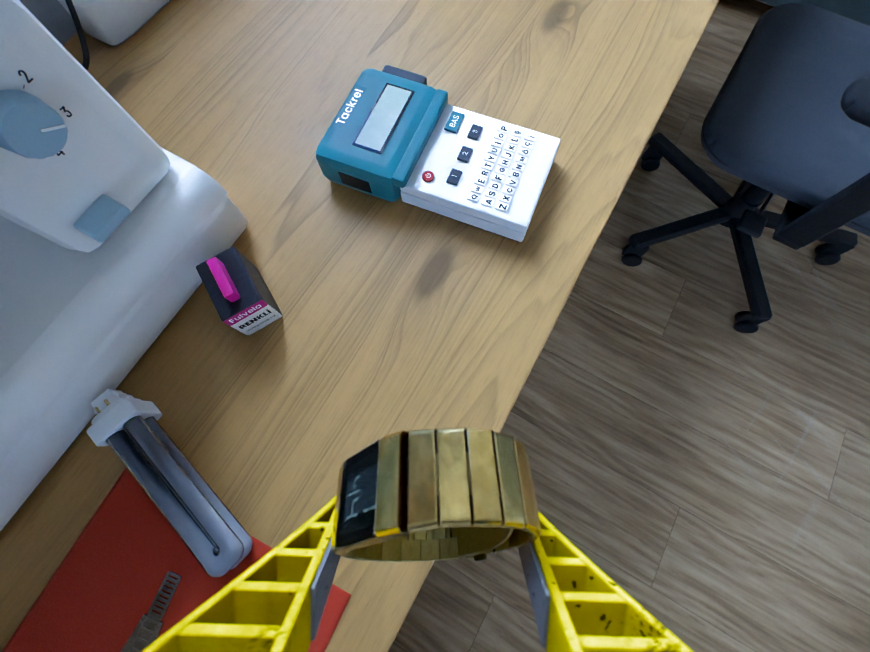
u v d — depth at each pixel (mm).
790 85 769
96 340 284
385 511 95
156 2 455
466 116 375
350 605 282
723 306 1121
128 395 303
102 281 279
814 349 1081
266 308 321
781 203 1220
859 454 999
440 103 365
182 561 290
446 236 370
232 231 350
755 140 733
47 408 277
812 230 706
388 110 359
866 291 1130
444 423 319
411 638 893
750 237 1055
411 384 329
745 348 1084
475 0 463
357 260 364
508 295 352
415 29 450
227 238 349
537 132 368
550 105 415
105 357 297
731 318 1110
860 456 997
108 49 446
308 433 318
